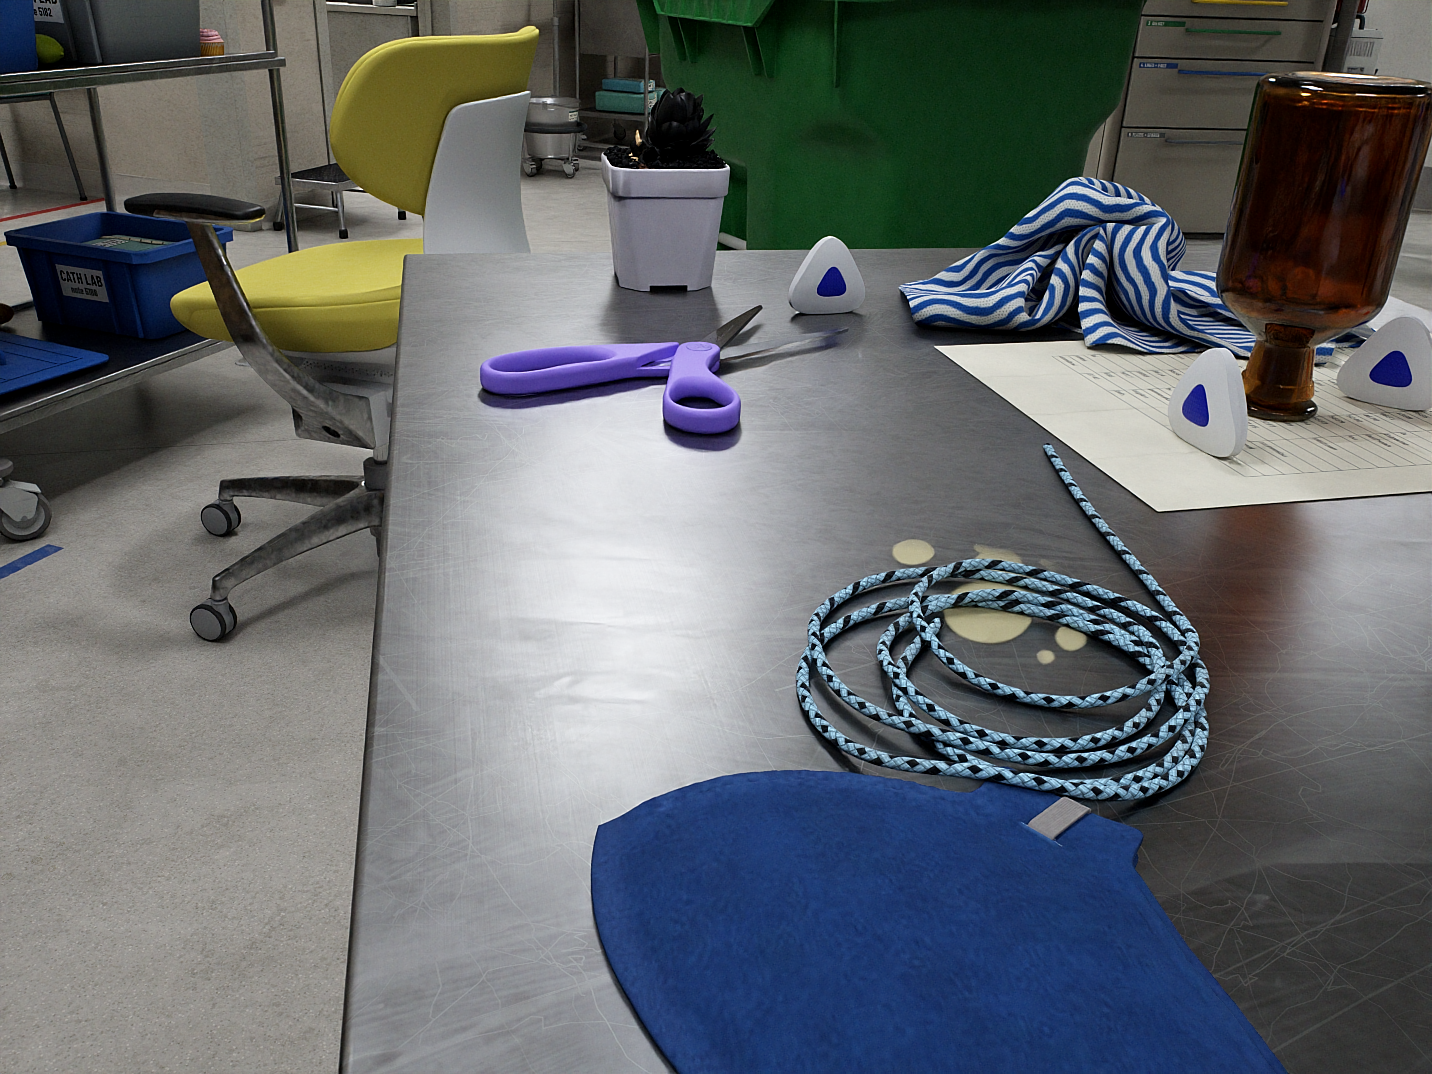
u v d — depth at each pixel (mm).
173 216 1723
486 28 6008
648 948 246
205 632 1999
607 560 408
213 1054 1273
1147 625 380
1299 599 399
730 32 2293
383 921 255
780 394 566
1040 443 520
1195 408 512
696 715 327
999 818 280
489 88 1802
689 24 2384
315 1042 1291
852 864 256
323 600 2147
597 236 4890
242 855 1548
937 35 2100
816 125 2143
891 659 356
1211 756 318
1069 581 398
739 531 431
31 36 2244
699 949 242
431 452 488
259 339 1795
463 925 255
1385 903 270
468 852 275
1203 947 256
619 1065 224
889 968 230
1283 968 251
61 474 2600
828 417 540
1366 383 577
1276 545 436
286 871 1525
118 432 2826
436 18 5719
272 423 2911
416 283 725
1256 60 4331
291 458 2721
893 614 381
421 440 499
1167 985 235
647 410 540
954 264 738
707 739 317
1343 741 326
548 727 320
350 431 1969
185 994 1343
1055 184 2372
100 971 1369
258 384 3158
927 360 621
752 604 384
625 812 290
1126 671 355
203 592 2158
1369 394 578
